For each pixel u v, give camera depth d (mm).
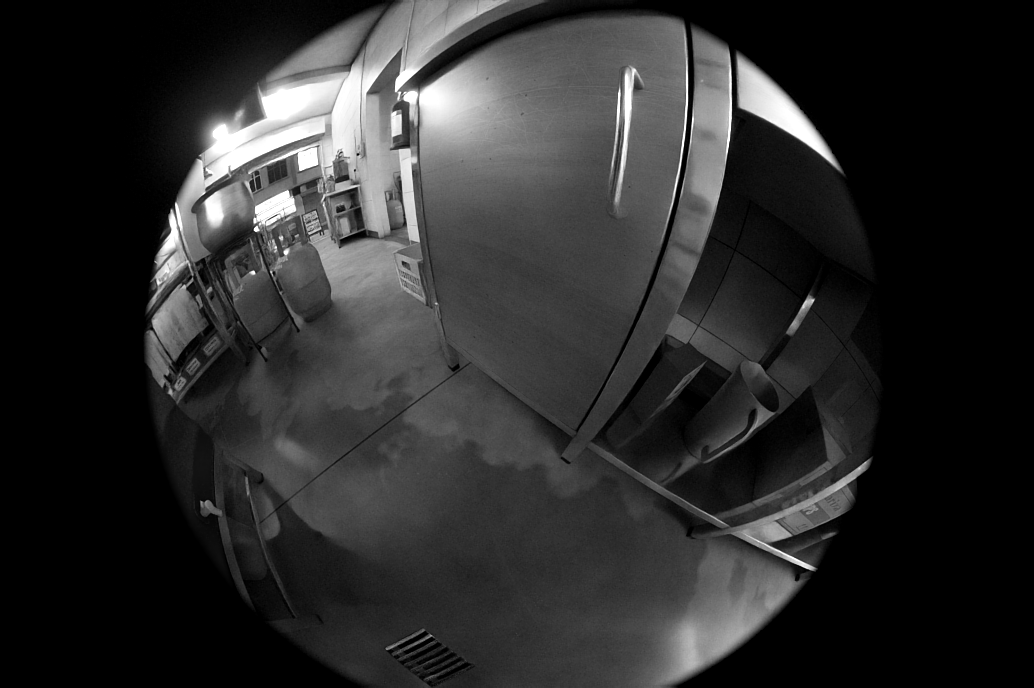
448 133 214
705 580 187
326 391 618
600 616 201
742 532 174
